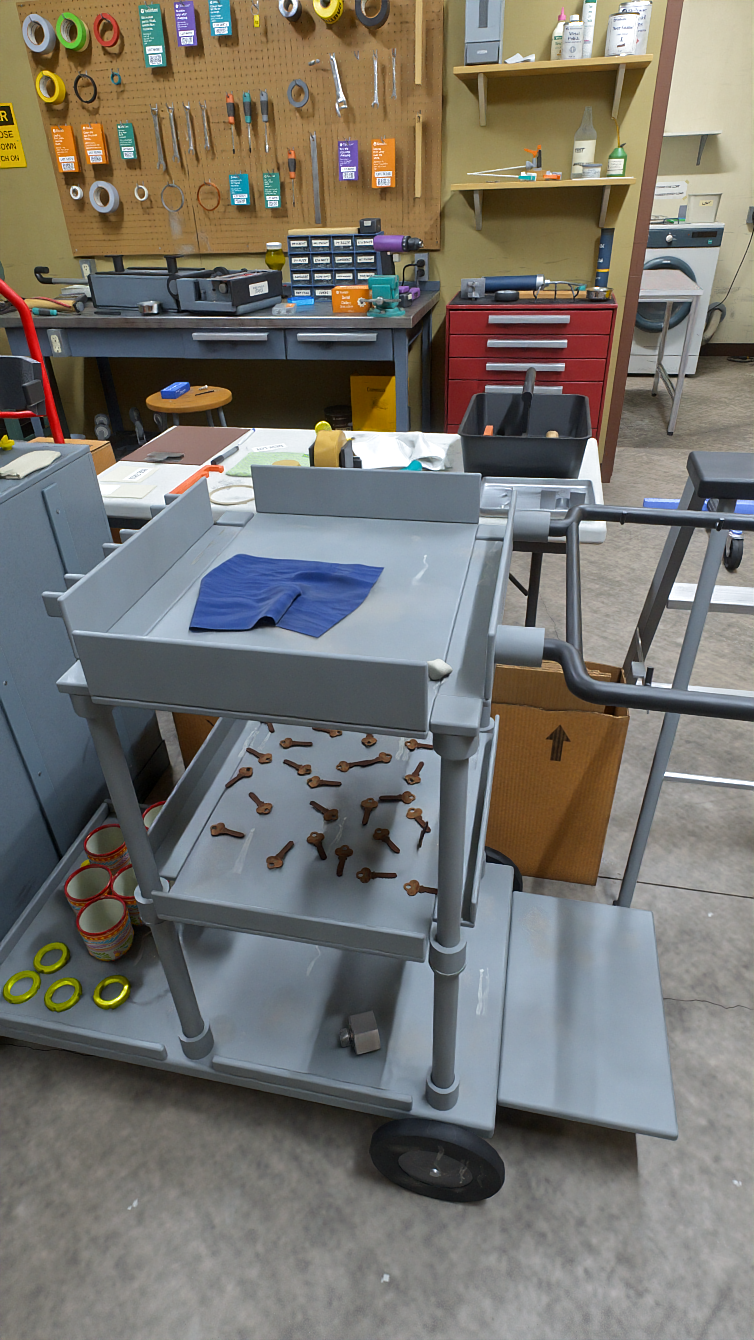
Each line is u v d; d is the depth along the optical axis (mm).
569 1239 1102
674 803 1848
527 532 949
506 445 1624
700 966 1470
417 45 2894
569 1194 1151
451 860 796
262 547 1034
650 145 2971
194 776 1120
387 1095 1071
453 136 3091
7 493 1320
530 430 1949
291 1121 1253
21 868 1455
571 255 3236
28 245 3700
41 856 1515
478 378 3155
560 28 2791
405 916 919
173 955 1024
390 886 959
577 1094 1107
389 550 1012
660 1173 1171
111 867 1400
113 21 3058
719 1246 1089
